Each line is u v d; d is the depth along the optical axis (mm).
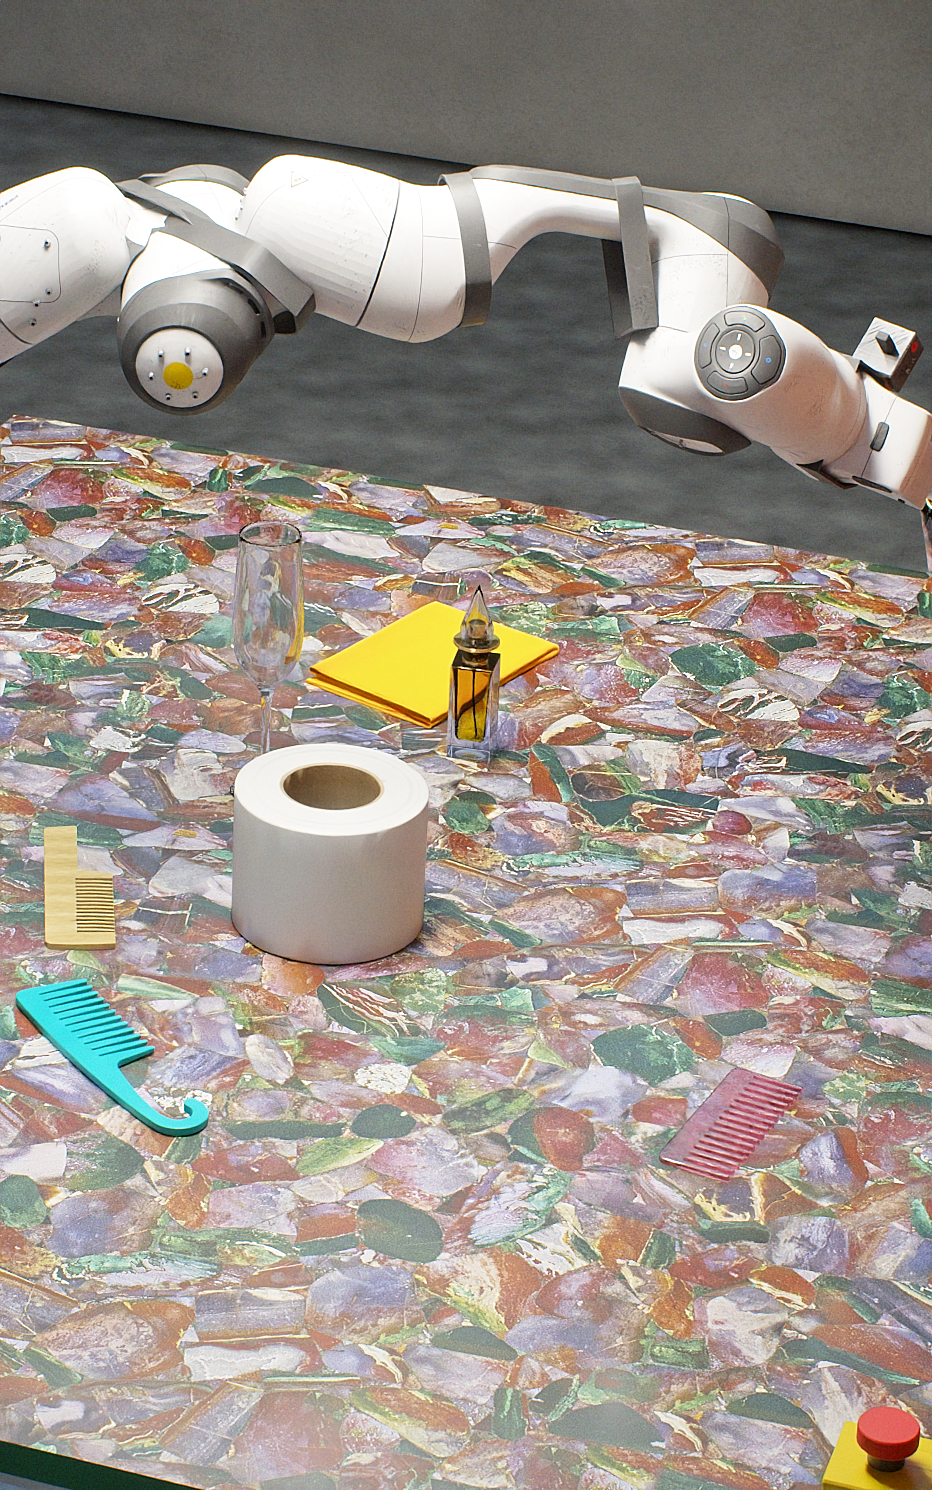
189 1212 3037
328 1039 3259
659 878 3514
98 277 3315
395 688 3781
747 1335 2934
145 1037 3249
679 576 4049
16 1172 3073
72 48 7552
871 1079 3245
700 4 7170
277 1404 2836
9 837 3523
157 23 7485
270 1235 3016
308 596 3969
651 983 3359
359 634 3902
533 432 6375
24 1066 3203
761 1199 3088
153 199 3347
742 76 7193
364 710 3763
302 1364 2878
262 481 4203
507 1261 3001
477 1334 2920
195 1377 2859
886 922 3465
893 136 7150
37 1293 2938
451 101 7369
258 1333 2908
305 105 7455
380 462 6247
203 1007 3293
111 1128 3132
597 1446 2812
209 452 4261
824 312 6879
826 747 3742
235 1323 2918
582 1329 2931
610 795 3641
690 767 3695
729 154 7250
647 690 3826
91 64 7552
